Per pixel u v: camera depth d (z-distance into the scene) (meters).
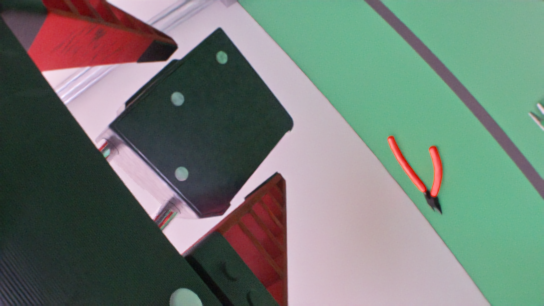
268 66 0.673
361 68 0.491
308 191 0.634
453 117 0.390
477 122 0.360
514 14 0.245
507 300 0.529
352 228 0.621
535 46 0.247
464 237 0.537
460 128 0.392
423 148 0.487
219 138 0.126
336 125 0.650
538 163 0.318
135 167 0.120
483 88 0.323
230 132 0.129
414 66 0.392
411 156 0.530
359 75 0.508
